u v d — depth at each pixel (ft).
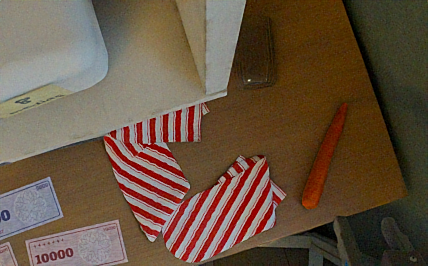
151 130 2.619
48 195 2.655
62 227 2.641
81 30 1.145
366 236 3.951
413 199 2.793
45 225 2.642
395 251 1.439
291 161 2.675
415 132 2.514
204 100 1.408
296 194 2.659
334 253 4.249
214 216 2.639
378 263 3.317
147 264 2.625
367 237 3.931
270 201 2.601
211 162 2.674
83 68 1.171
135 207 2.640
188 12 1.024
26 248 2.631
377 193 2.660
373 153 2.679
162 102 1.378
